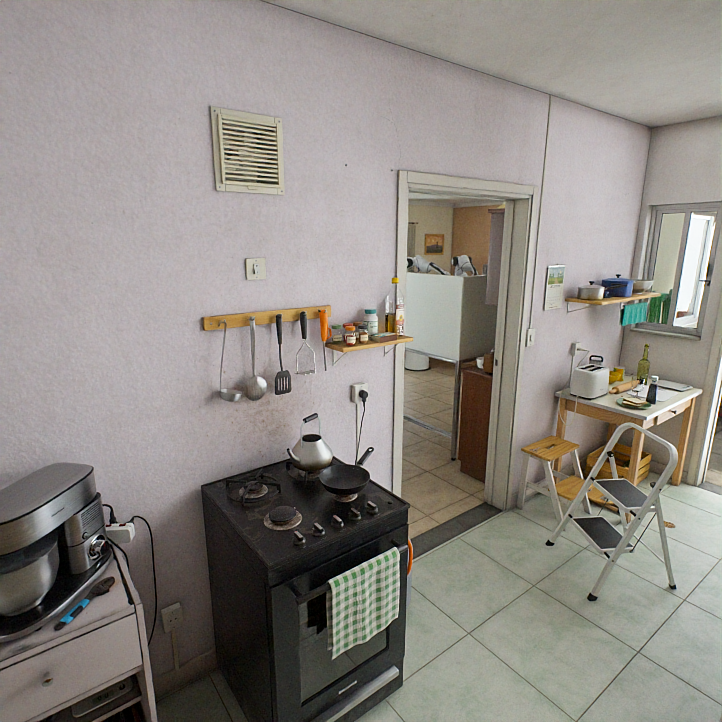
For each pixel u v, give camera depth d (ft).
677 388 10.994
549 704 6.156
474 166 7.911
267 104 5.608
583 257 10.546
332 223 6.466
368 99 6.419
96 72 4.547
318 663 5.807
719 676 6.554
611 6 5.470
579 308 10.879
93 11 4.442
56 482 4.402
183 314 5.490
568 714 6.027
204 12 5.013
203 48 5.075
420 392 18.926
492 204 30.766
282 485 6.010
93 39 4.483
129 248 5.017
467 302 11.983
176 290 5.389
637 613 7.667
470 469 12.108
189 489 5.964
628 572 8.617
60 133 4.473
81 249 4.758
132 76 4.733
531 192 8.904
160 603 6.025
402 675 6.180
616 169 10.665
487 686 6.407
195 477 5.982
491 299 10.845
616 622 7.485
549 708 6.104
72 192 4.619
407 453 13.467
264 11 5.381
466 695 6.280
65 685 4.089
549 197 9.344
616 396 10.609
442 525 10.044
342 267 6.707
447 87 7.225
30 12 4.174
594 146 9.957
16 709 3.887
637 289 11.191
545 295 9.936
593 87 8.335
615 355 12.466
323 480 5.767
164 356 5.455
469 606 7.813
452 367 22.699
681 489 11.509
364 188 6.668
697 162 10.663
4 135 4.232
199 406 5.827
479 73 7.571
